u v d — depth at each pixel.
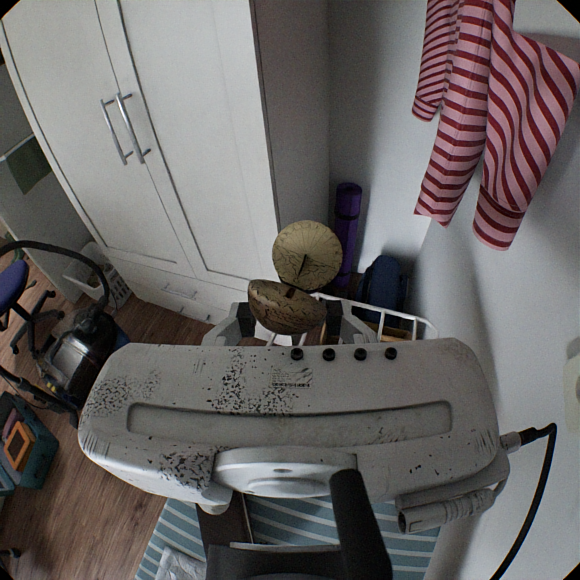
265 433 0.098
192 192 0.676
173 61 0.382
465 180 0.311
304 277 0.188
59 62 0.379
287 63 0.457
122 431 0.092
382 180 1.073
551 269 0.251
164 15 0.295
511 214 0.232
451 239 0.768
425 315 0.926
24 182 0.893
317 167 0.908
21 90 0.447
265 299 0.142
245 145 0.508
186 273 1.024
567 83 0.101
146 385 0.113
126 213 0.852
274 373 0.118
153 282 1.214
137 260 1.094
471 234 0.593
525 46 0.126
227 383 0.115
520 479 0.191
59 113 0.532
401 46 0.606
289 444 0.094
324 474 0.080
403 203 1.121
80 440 0.080
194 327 1.426
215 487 0.096
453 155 0.266
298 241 0.190
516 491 0.187
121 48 0.352
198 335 1.394
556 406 0.185
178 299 1.259
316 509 0.253
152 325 1.450
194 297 1.172
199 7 0.281
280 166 0.588
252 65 0.363
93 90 0.457
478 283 0.509
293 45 0.451
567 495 0.110
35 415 0.988
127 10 0.279
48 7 0.225
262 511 0.254
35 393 0.789
